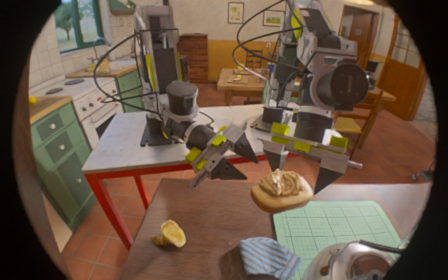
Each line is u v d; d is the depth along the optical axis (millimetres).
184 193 481
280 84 653
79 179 1247
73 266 993
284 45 535
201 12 3833
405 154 2178
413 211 416
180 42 4164
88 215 1353
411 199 454
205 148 384
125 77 1846
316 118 320
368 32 3959
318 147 332
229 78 2050
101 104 1519
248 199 470
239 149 396
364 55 4245
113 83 1667
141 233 379
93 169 496
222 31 4027
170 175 1798
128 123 737
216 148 377
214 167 354
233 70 2470
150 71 421
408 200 452
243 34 4041
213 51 4267
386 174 1848
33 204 105
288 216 424
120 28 2573
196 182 353
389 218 408
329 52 275
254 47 4177
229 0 3684
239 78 2006
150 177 1764
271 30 3962
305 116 330
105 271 1012
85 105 1327
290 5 390
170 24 406
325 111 320
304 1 447
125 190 1608
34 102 1017
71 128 1188
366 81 239
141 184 1021
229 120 782
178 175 1801
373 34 3839
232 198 472
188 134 399
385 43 3602
